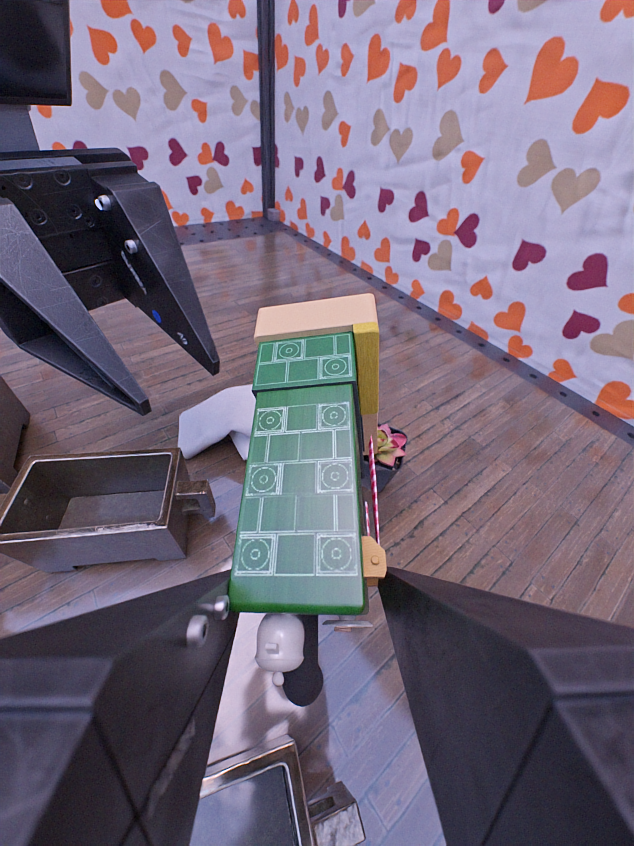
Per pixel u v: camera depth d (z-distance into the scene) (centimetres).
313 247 82.0
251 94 75.3
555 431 43.4
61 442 35.0
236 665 23.3
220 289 62.1
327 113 66.1
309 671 11.8
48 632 5.0
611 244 40.1
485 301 55.7
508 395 47.7
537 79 39.3
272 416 13.3
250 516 11.1
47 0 11.0
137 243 15.4
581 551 31.8
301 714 21.8
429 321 61.1
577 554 31.6
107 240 17.4
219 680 8.9
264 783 18.2
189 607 6.6
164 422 38.3
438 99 48.9
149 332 50.4
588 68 35.7
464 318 60.1
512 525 33.1
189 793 6.5
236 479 33.9
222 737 20.7
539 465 39.0
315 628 12.7
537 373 52.6
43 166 13.7
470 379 49.6
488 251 52.0
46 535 21.1
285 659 9.9
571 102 37.8
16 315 14.6
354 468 11.4
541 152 41.9
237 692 22.3
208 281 63.9
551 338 49.8
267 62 70.9
